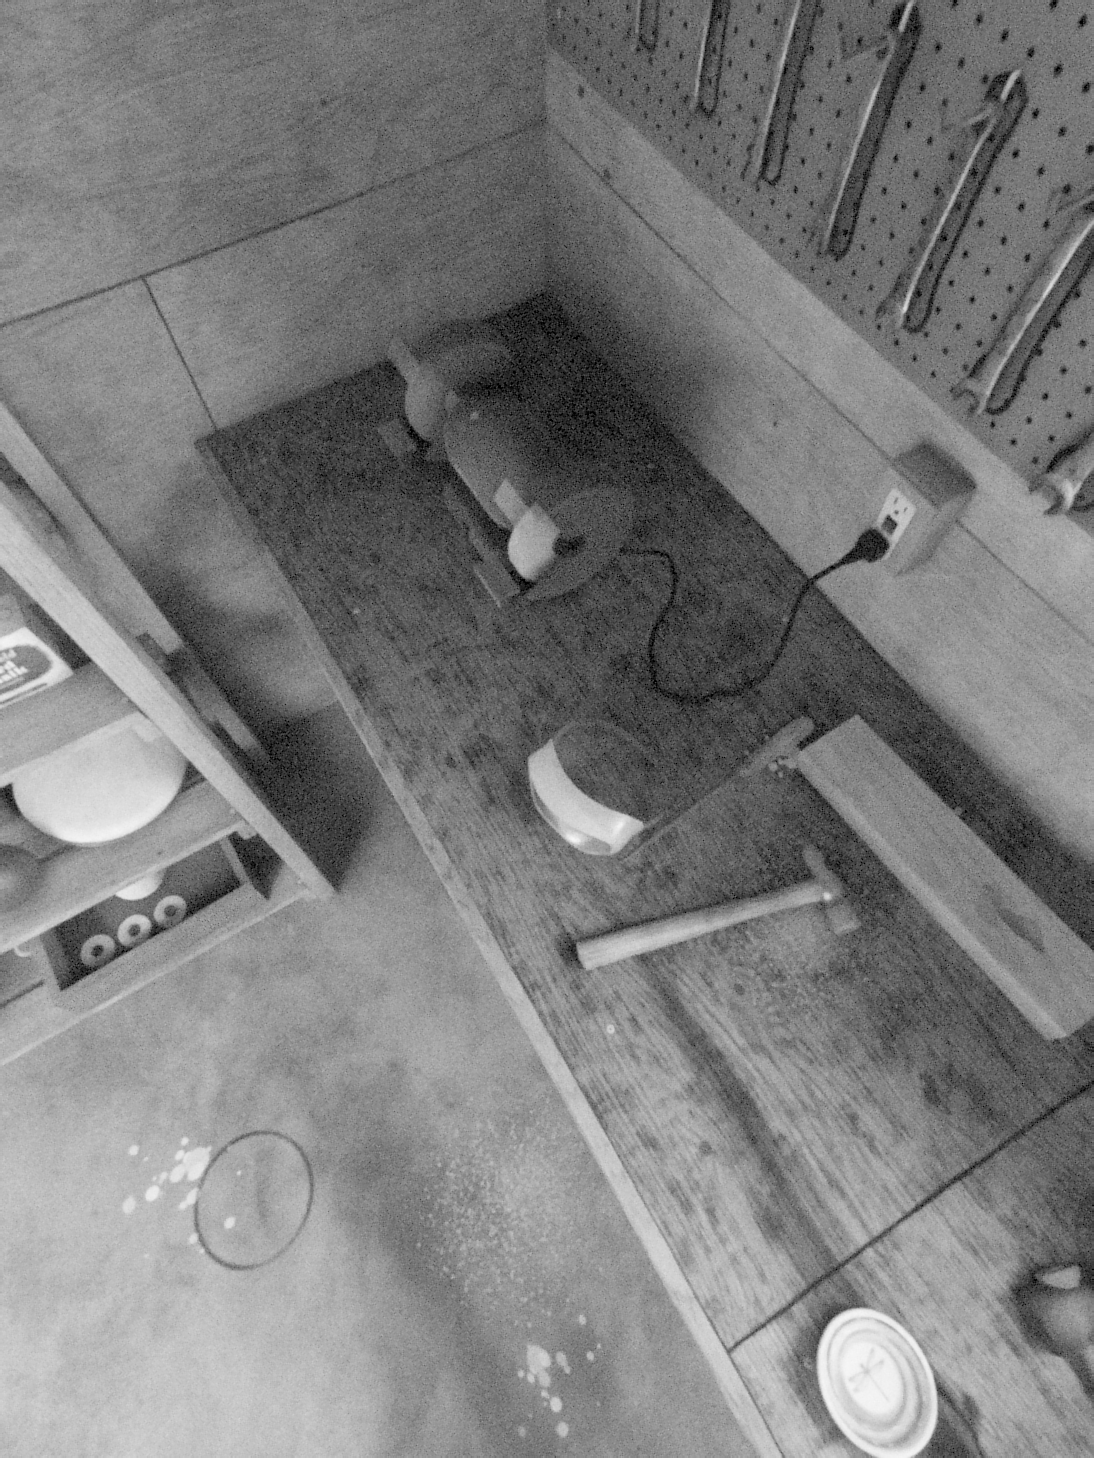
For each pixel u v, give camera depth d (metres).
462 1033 1.797
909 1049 0.923
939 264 0.770
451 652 1.156
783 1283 0.839
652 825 1.039
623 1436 1.517
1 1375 1.590
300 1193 1.683
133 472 1.337
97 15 0.920
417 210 1.243
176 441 1.332
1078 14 0.609
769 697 1.111
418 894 1.928
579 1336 1.575
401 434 1.195
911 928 0.978
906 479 0.869
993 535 0.883
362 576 1.216
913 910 0.986
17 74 0.923
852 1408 0.793
